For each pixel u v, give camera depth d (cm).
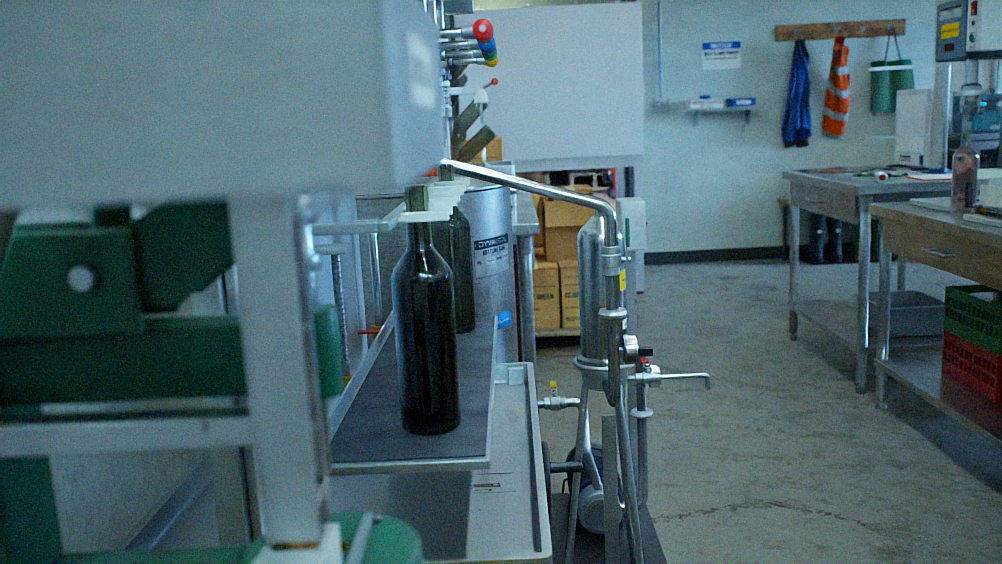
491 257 219.6
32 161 31.6
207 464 134.7
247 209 50.2
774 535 248.0
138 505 137.9
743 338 459.3
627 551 235.0
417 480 130.5
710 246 689.4
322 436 56.0
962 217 283.0
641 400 232.8
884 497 268.1
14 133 31.5
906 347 358.4
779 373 396.6
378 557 62.3
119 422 53.2
